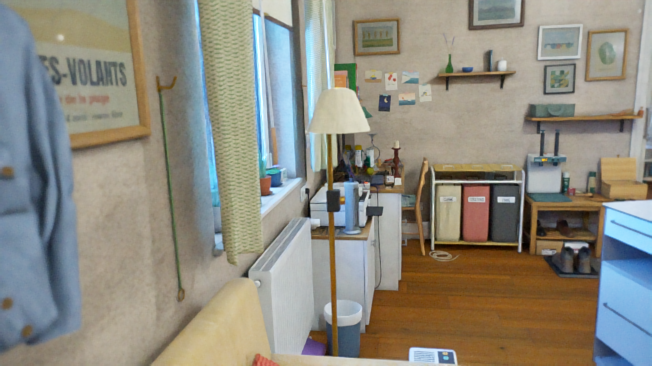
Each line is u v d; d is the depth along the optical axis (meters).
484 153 4.286
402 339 2.752
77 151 0.940
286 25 2.451
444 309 3.100
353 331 2.509
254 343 1.404
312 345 2.570
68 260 0.652
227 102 1.312
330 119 1.192
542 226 4.320
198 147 1.482
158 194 1.244
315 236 2.753
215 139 1.268
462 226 4.150
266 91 2.695
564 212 4.280
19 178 0.565
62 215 0.641
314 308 2.854
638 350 2.037
